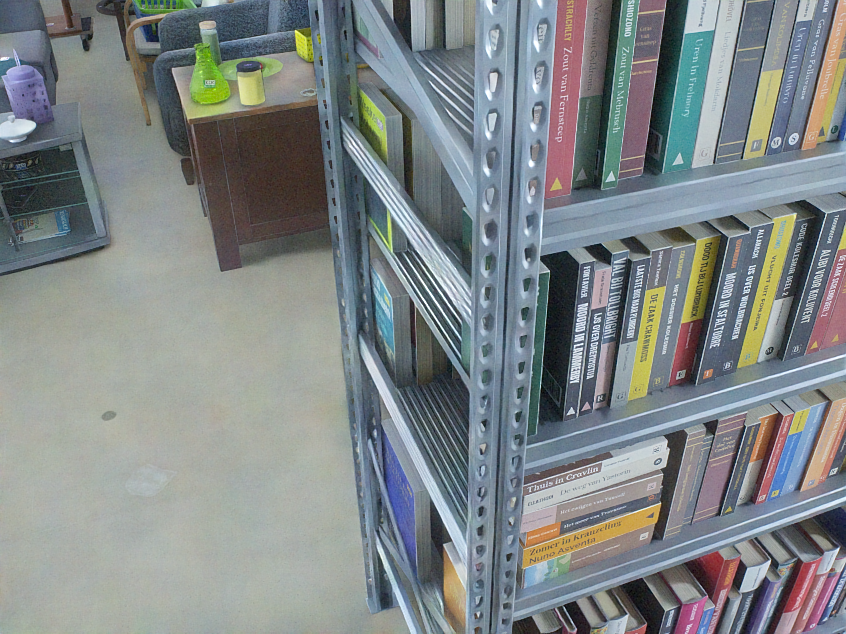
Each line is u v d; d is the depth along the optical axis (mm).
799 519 1205
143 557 2064
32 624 1908
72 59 5356
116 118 4477
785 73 758
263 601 1952
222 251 3109
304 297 3002
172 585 1993
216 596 1966
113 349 2774
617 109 712
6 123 2948
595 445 940
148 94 4767
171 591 1979
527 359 812
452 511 1118
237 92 2966
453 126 803
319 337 2802
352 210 1349
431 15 1073
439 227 1230
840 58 779
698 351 949
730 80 745
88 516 2177
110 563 2050
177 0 4559
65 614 1929
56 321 2917
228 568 2032
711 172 781
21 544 2103
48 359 2737
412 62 869
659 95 756
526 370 823
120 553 2075
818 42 752
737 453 1090
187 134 3366
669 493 1088
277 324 2869
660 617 1285
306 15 3485
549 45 631
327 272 3136
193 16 3904
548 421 927
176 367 2687
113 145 4177
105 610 1937
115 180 3841
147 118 4363
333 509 2181
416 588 1468
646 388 950
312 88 2977
